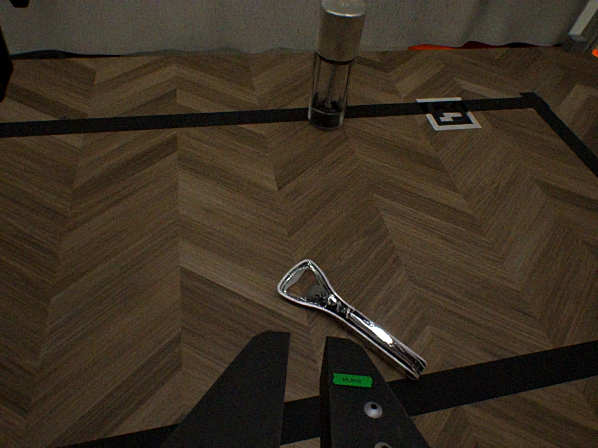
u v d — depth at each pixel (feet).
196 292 1.250
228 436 0.357
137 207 1.440
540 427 1.091
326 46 1.499
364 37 2.326
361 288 1.315
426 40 2.430
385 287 1.326
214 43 2.151
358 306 1.272
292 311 1.240
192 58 2.100
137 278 1.261
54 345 1.108
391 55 2.320
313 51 3.188
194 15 1.998
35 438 0.965
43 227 1.349
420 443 0.373
